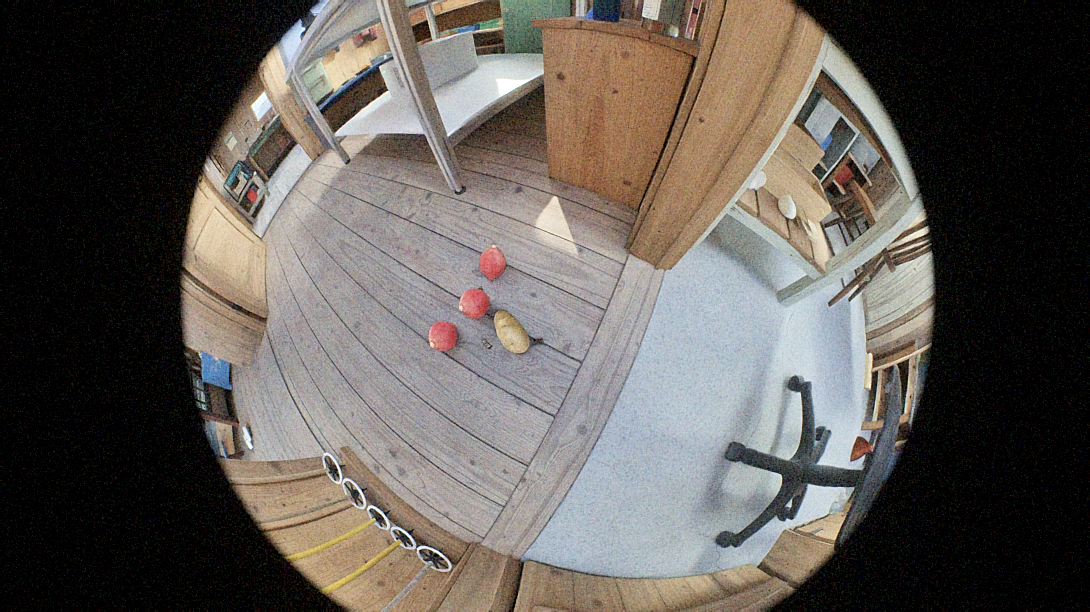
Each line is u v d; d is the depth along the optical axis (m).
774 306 0.573
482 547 0.339
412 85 0.316
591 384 0.510
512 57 0.821
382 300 0.588
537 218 0.673
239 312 0.332
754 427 0.447
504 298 0.588
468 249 0.639
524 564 0.315
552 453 0.455
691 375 0.515
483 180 0.738
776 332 0.542
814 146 0.316
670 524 0.368
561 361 0.535
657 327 0.560
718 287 0.596
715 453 0.436
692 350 0.537
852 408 0.369
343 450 0.386
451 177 0.632
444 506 0.394
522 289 0.596
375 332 0.554
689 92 0.208
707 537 0.327
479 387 0.513
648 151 0.484
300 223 0.757
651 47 0.242
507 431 0.478
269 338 0.520
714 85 0.171
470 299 0.510
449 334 0.496
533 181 0.729
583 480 0.435
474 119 0.561
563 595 0.209
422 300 0.587
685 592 0.175
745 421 0.458
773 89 0.112
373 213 0.714
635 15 0.765
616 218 0.674
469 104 0.575
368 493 0.360
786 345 0.525
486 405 0.498
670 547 0.333
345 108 1.031
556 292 0.593
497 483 0.430
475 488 0.421
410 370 0.521
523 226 0.663
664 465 0.438
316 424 0.429
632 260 0.617
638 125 0.431
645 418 0.484
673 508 0.388
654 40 0.220
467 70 0.756
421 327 0.561
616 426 0.480
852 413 0.358
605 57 0.303
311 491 0.201
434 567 0.248
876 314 0.407
